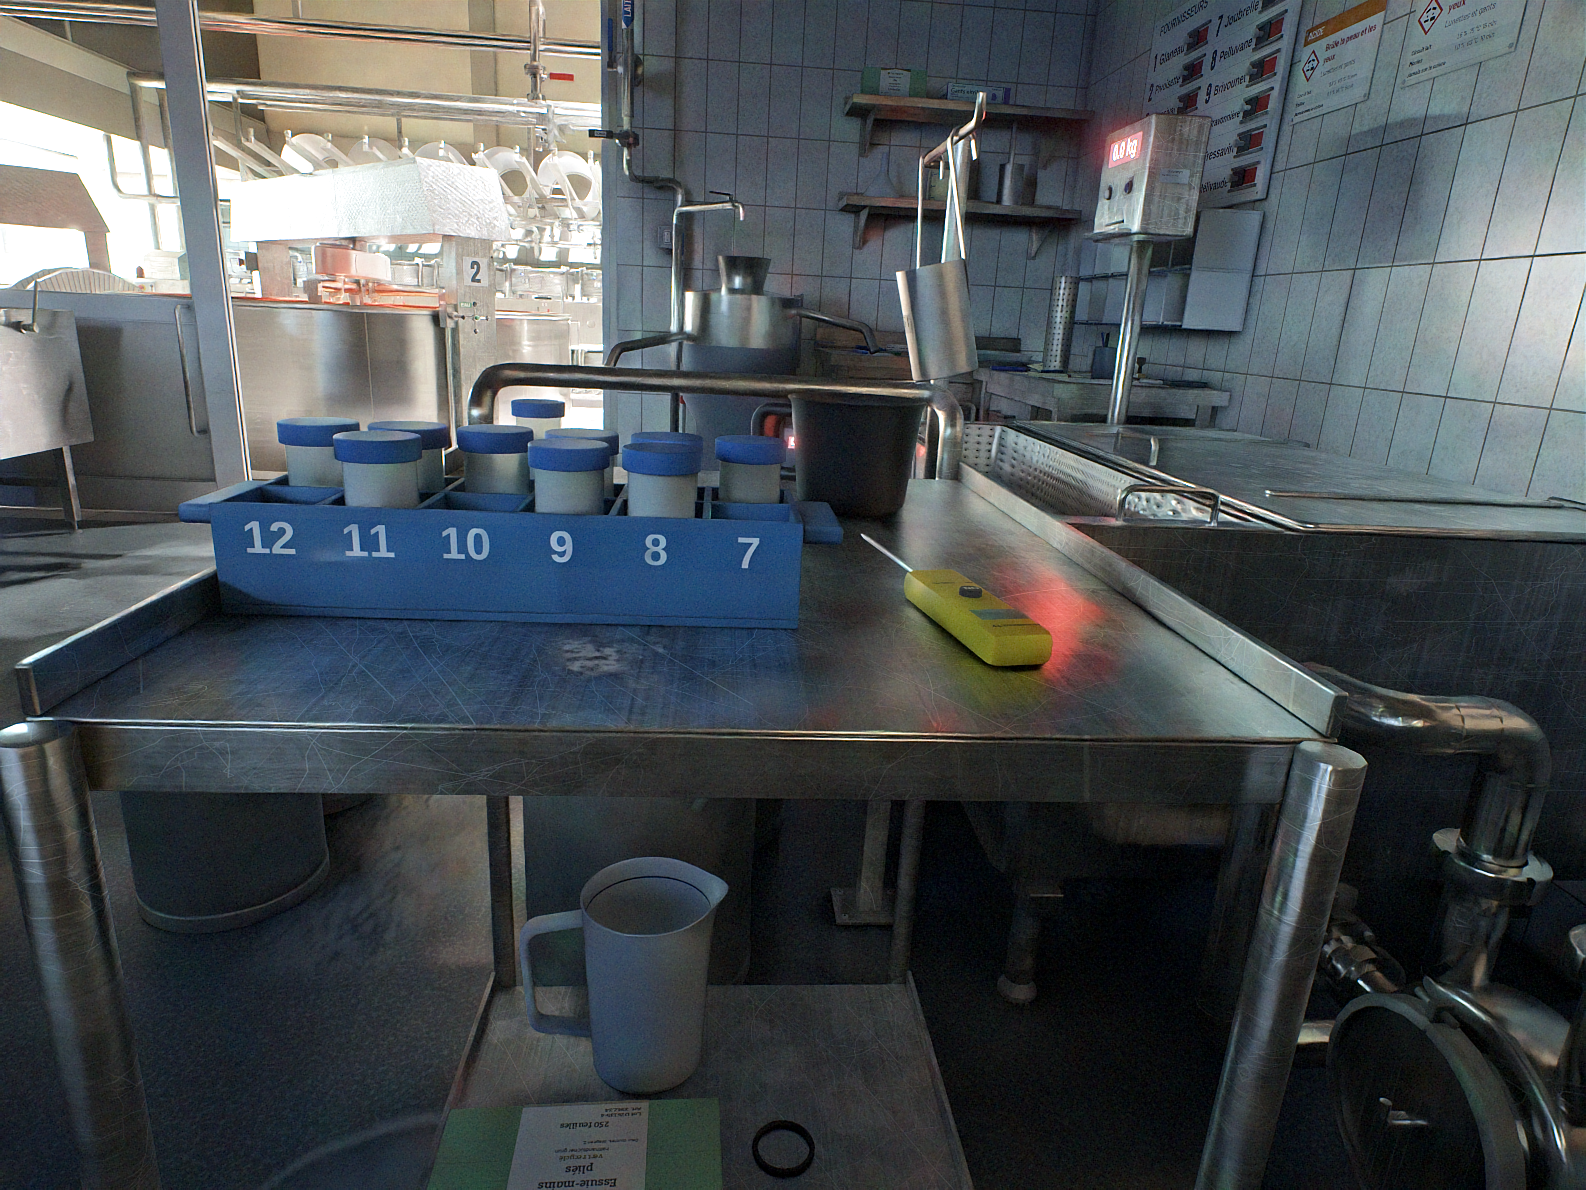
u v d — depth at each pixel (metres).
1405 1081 0.855
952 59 3.607
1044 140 3.711
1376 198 2.025
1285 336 2.336
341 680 0.384
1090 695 0.410
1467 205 1.776
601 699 0.379
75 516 3.734
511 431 0.497
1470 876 0.842
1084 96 3.678
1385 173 1.999
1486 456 1.716
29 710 0.337
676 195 3.679
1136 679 0.432
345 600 0.456
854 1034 1.061
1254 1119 0.401
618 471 0.912
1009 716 0.383
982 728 0.370
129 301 3.876
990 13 3.570
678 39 3.522
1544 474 1.595
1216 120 2.651
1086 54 3.635
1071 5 3.582
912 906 1.120
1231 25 2.587
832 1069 1.010
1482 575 1.185
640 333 3.821
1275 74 2.369
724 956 1.353
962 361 1.055
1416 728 0.803
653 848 1.230
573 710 0.367
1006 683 0.419
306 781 0.352
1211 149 2.674
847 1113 0.955
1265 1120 0.402
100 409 4.005
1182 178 2.165
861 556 0.632
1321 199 2.211
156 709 0.348
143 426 4.038
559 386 0.989
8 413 3.286
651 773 0.361
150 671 0.382
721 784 0.365
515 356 5.466
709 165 3.656
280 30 3.963
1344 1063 0.937
